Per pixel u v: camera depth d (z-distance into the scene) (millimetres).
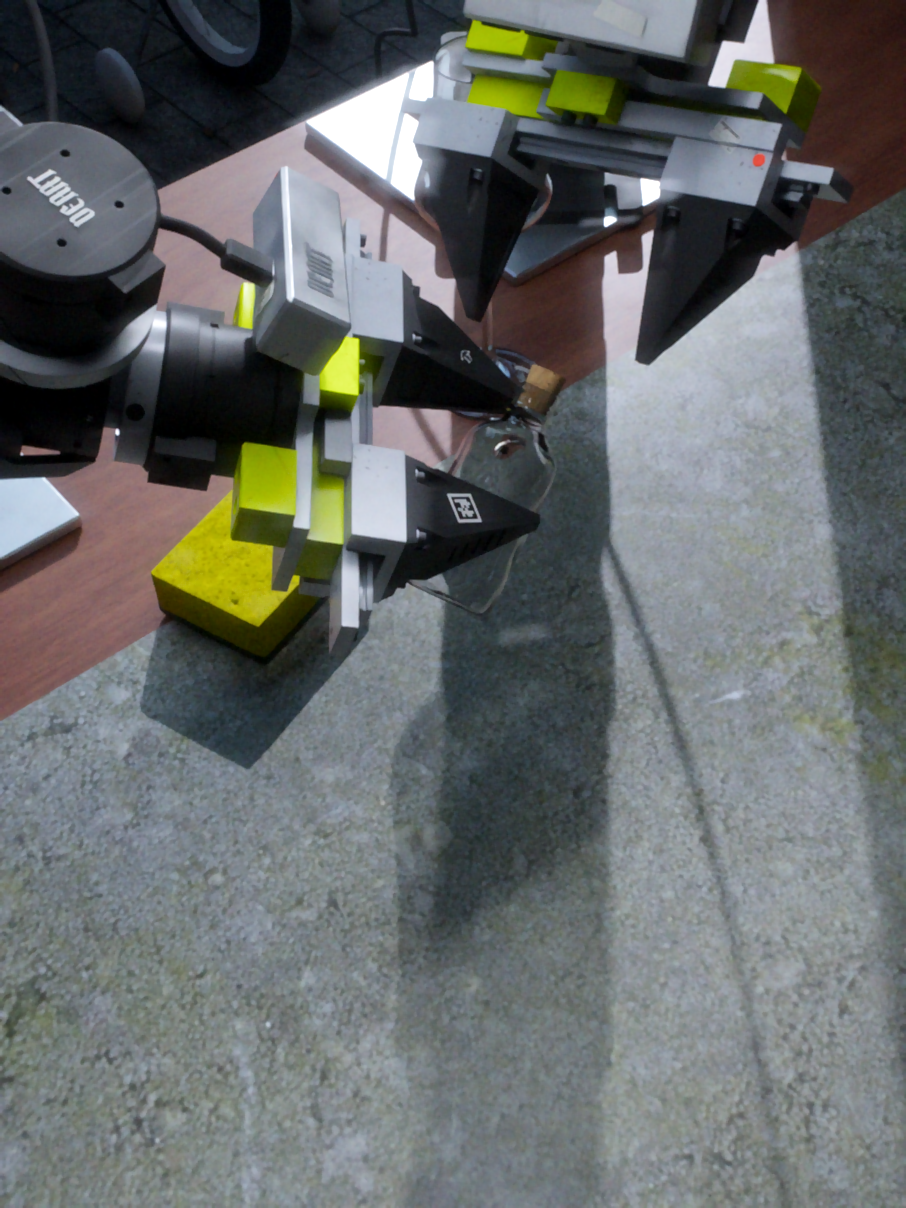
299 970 744
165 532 923
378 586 639
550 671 847
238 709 840
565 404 974
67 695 850
